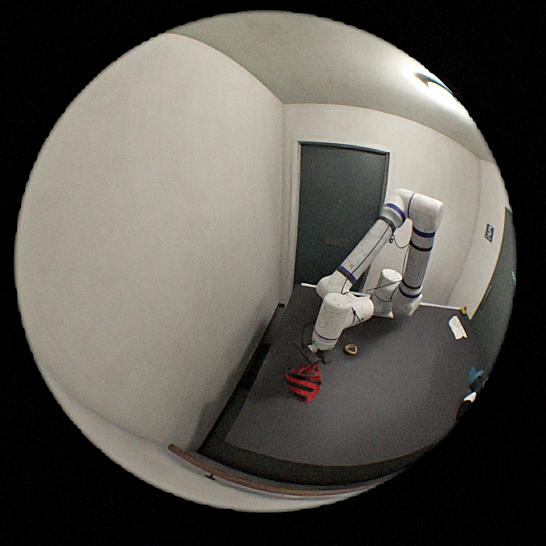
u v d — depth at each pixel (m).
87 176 0.252
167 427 0.569
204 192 0.709
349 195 1.641
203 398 0.911
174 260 0.624
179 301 0.678
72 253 0.258
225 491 0.200
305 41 0.331
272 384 0.746
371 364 0.783
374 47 0.200
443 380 0.521
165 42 0.164
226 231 0.939
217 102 0.595
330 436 0.483
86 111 0.145
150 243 0.506
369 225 1.697
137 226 0.446
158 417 0.527
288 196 1.787
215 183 0.764
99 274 0.344
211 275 0.876
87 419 0.133
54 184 0.162
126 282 0.435
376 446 0.368
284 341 0.980
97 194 0.297
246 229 1.162
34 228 0.128
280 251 2.098
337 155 1.497
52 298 0.197
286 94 1.078
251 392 0.708
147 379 0.506
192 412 0.793
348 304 0.538
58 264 0.218
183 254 0.666
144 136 0.369
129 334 0.447
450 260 1.342
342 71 0.568
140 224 0.455
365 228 1.728
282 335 1.019
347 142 1.313
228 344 1.175
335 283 0.717
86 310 0.303
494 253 0.648
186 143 0.536
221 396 1.163
